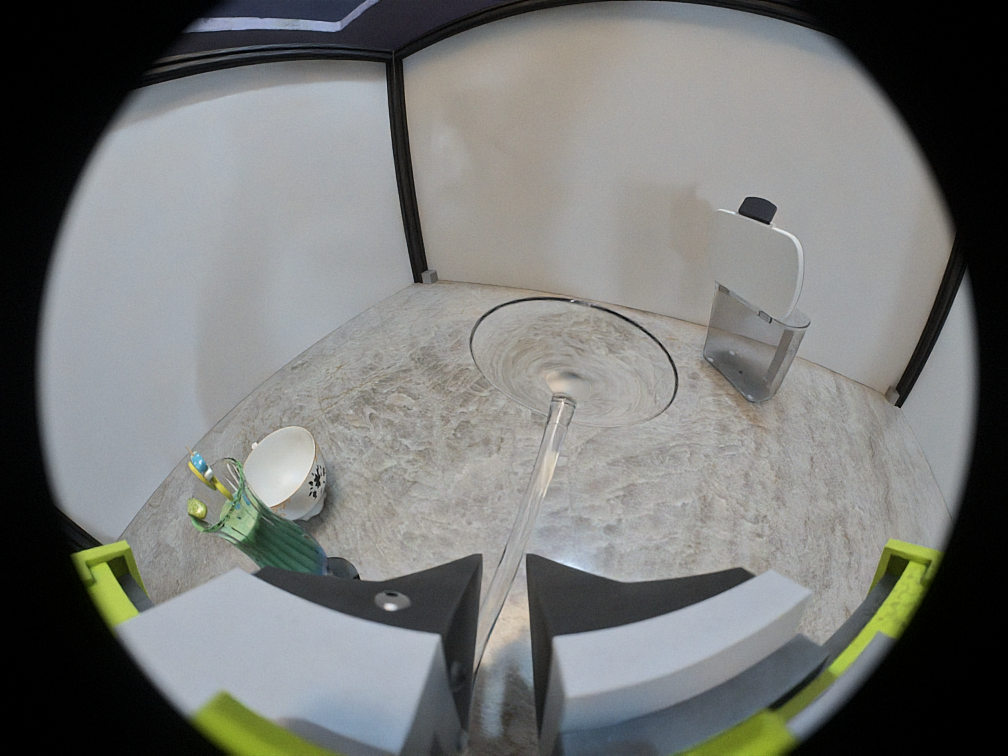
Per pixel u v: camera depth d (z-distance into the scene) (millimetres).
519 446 294
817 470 191
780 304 205
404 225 631
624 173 382
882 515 93
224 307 322
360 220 526
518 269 597
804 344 343
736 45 113
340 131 381
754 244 214
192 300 259
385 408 353
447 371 404
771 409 282
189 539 161
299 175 359
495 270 625
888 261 137
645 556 187
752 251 221
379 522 230
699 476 236
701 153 291
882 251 141
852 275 213
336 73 283
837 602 69
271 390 405
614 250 475
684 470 245
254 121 216
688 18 119
